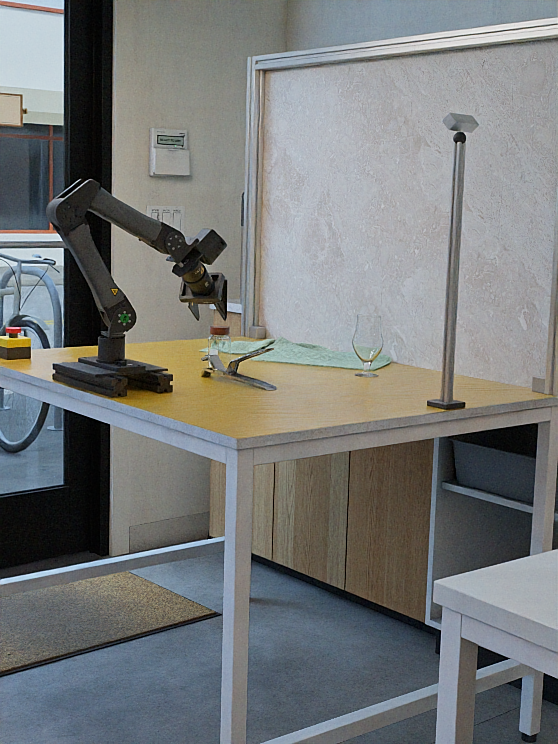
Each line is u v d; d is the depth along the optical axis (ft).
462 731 5.439
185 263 8.660
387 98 10.121
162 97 13.160
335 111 10.674
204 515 14.353
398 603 11.405
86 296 13.144
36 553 13.166
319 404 8.083
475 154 9.363
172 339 13.698
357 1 13.212
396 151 10.078
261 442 6.981
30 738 8.996
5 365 9.453
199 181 13.648
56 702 9.643
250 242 11.637
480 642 5.240
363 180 10.439
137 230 8.433
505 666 8.872
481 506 11.001
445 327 8.057
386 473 11.399
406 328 10.134
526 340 9.080
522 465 9.851
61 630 11.154
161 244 8.518
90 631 11.150
